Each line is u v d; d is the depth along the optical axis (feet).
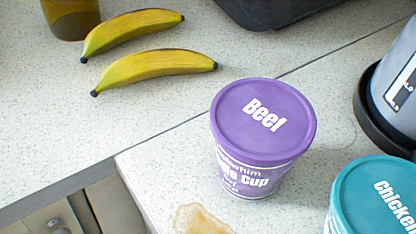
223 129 1.212
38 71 1.816
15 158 1.534
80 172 1.518
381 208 1.068
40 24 2.014
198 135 1.626
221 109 1.259
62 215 1.841
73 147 1.572
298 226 1.401
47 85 1.766
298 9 1.929
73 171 1.507
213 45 1.957
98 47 1.793
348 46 1.983
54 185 1.485
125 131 1.627
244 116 1.245
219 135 1.192
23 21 2.024
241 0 1.808
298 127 1.225
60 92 1.744
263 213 1.427
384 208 1.068
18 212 1.480
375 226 1.036
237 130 1.211
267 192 1.391
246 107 1.267
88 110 1.687
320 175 1.529
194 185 1.486
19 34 1.964
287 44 1.978
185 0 2.170
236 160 1.217
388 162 1.158
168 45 1.948
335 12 2.146
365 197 1.086
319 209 1.443
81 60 1.740
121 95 1.744
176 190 1.472
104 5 2.123
